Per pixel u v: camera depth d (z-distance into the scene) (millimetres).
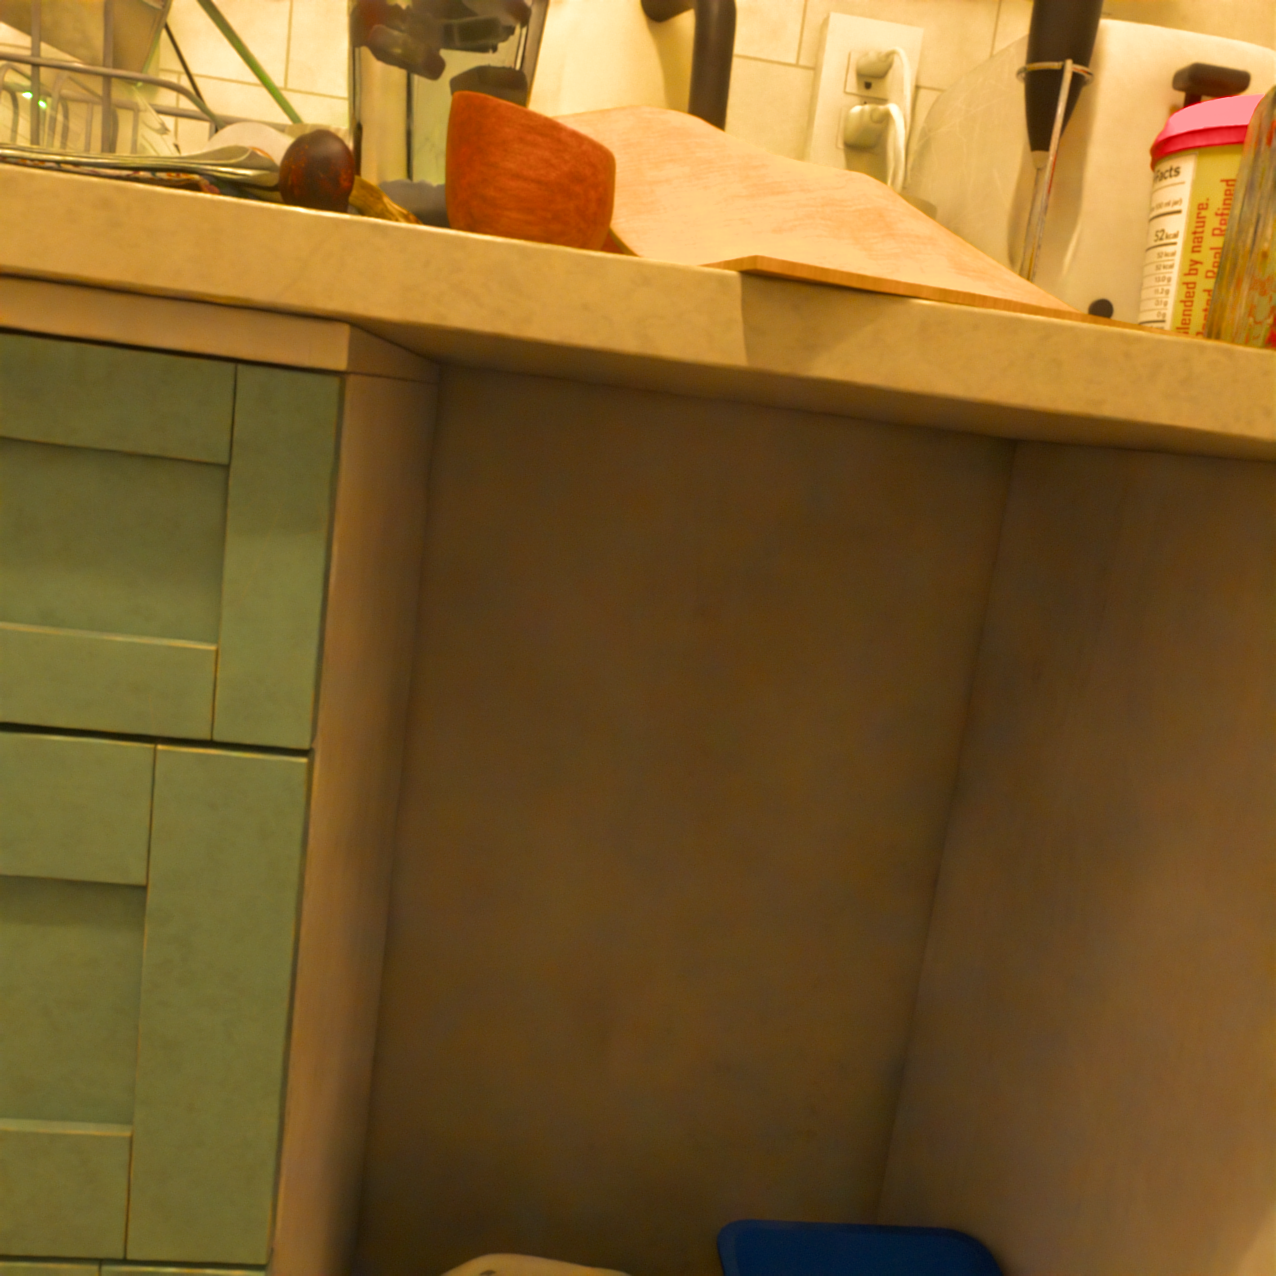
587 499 987
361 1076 904
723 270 385
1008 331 397
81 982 435
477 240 374
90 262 363
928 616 1037
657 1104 1097
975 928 980
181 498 407
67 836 419
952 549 1028
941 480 1016
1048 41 608
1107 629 824
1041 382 402
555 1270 759
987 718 1000
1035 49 614
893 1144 1104
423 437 835
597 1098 1090
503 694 1010
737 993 1085
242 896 429
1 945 429
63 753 413
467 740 1014
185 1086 440
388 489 605
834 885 1075
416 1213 1092
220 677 414
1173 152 555
